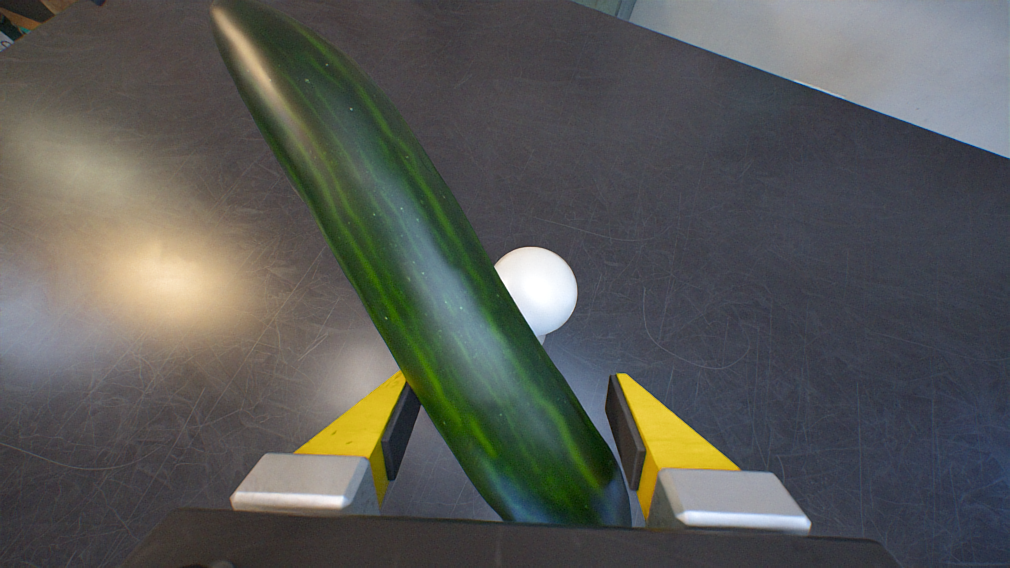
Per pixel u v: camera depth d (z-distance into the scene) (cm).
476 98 52.6
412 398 10.5
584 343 40.0
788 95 55.5
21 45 52.4
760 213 47.4
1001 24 77.5
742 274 44.0
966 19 79.0
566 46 57.4
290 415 36.1
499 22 58.8
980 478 36.7
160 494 33.2
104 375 36.7
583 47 57.5
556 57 56.4
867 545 5.4
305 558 5.2
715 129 52.4
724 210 47.3
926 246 46.6
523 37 57.7
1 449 33.9
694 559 5.2
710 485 7.0
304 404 36.5
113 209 43.5
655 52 57.8
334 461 7.5
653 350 40.1
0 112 47.9
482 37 57.3
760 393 38.9
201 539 5.5
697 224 46.3
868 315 42.7
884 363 40.7
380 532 5.6
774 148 51.5
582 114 52.3
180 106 49.6
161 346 37.9
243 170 46.3
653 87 54.9
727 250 45.1
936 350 41.5
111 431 34.9
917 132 53.8
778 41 96.1
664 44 58.6
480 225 44.9
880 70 92.4
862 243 46.4
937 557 34.1
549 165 48.7
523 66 55.4
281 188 45.6
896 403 39.1
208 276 41.0
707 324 41.5
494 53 56.1
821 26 89.9
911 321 42.7
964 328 42.7
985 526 35.2
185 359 37.6
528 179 47.7
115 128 47.8
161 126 48.3
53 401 35.6
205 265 41.4
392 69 53.9
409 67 54.2
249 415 35.9
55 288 39.7
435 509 33.7
